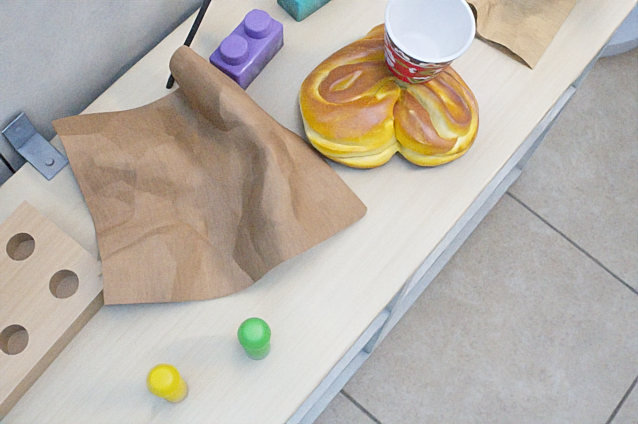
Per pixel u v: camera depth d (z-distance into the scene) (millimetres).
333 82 578
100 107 615
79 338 544
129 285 526
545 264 1223
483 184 607
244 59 599
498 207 1256
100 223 575
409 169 608
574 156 1300
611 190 1279
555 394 1145
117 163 567
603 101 1345
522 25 661
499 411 1131
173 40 642
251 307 560
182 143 599
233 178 587
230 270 566
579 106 1338
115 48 625
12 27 504
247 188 565
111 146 570
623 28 1352
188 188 585
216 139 595
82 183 565
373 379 1141
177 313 555
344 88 581
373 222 589
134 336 547
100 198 571
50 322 523
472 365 1156
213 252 572
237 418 529
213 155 599
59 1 527
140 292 530
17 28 509
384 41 561
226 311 558
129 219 577
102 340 545
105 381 534
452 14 555
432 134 573
